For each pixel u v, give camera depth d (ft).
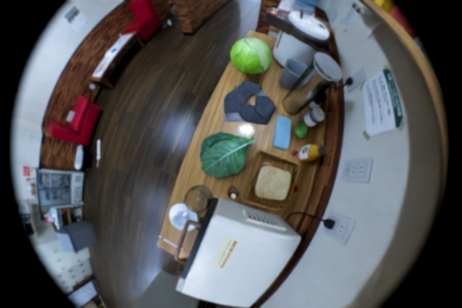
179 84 4.869
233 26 5.435
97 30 2.416
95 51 3.180
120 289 3.156
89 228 3.469
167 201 4.259
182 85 4.859
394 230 0.231
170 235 1.532
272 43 1.970
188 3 3.378
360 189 0.746
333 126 1.450
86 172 4.345
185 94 4.798
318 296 0.445
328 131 1.557
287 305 0.620
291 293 0.736
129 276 3.530
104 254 3.652
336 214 0.904
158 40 5.374
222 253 0.871
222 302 0.761
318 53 0.842
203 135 1.722
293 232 0.973
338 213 0.902
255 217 1.110
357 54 0.929
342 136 1.218
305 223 1.321
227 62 5.009
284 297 0.760
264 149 1.696
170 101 4.765
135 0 2.698
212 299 0.770
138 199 4.245
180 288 0.796
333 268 0.561
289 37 1.256
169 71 4.982
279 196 1.421
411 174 0.239
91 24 1.792
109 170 4.386
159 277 3.236
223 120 1.748
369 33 0.524
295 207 1.587
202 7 4.327
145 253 3.884
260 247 0.878
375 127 0.705
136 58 5.215
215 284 0.812
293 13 1.005
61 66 1.552
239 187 1.633
